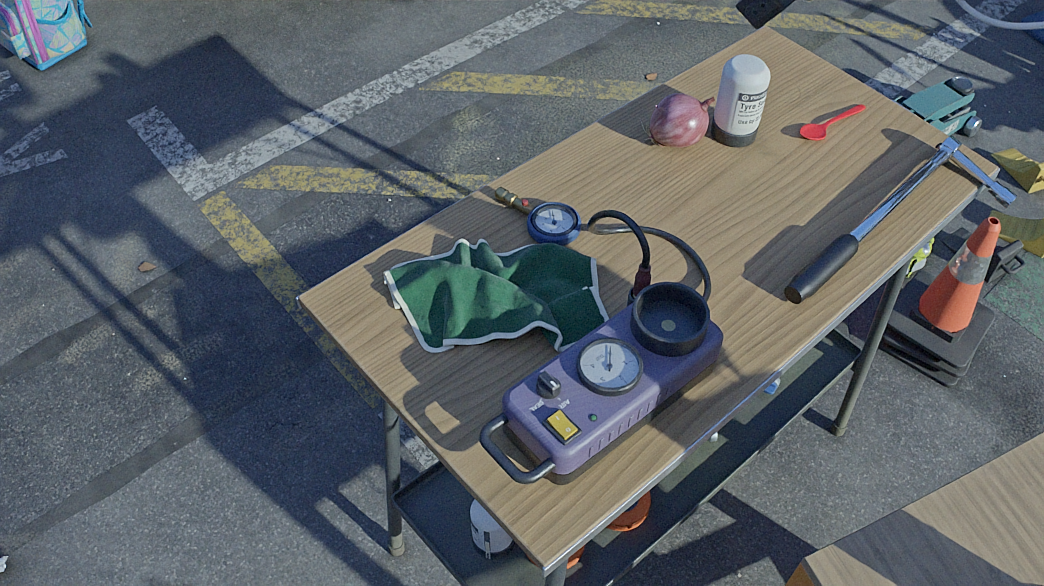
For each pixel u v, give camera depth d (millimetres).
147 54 2701
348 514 1727
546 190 1215
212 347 1981
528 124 2471
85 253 2162
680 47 2715
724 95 1223
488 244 1130
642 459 955
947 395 1906
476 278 1073
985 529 1021
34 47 2579
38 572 1627
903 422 1863
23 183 2328
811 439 1838
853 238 1119
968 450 1816
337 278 1114
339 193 2295
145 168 2361
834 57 2702
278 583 1633
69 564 1641
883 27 2819
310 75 2617
